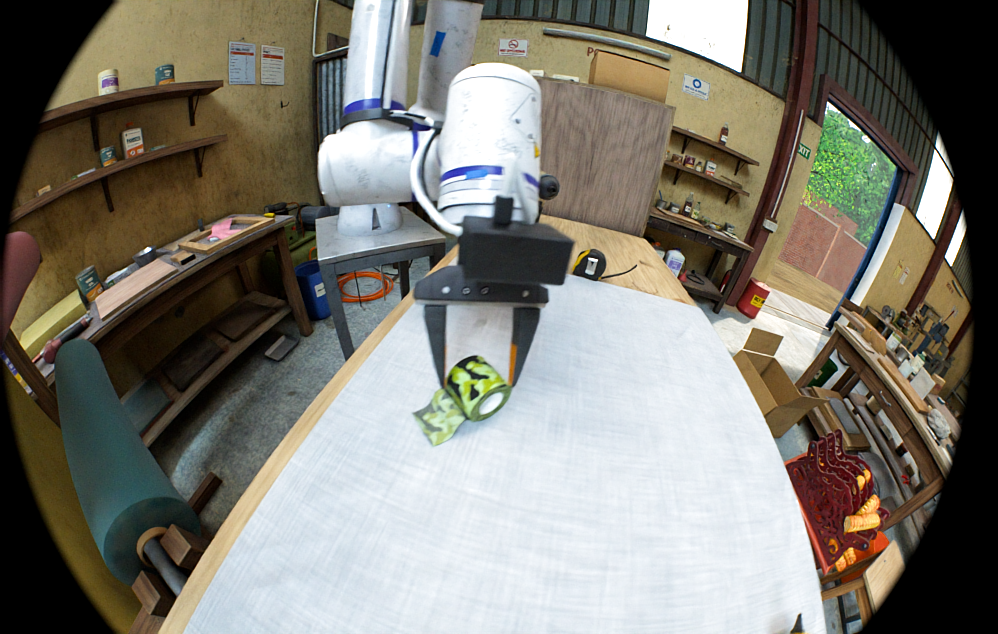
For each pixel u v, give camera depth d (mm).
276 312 1361
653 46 1543
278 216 1173
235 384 1138
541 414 307
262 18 787
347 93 256
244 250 968
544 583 159
